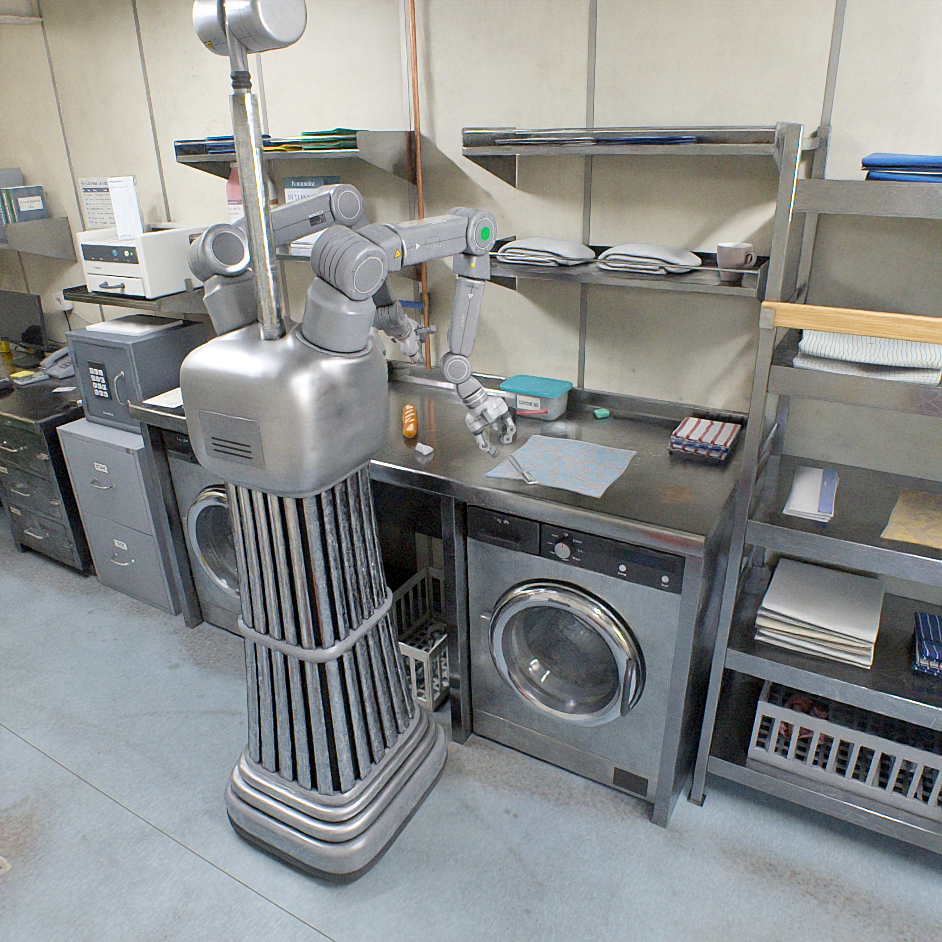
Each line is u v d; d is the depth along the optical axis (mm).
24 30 2949
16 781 2136
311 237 2373
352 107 2316
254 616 1712
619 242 2055
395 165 2169
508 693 2135
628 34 1835
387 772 1887
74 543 3057
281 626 1691
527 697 2038
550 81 1978
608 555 1772
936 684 1686
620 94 1902
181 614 2911
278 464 1432
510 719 2173
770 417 2026
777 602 1829
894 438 1881
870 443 1917
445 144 2206
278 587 1667
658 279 1752
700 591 1641
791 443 2023
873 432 1902
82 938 1695
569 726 2061
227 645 2726
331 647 1669
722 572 1885
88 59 2824
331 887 1821
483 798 2068
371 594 1784
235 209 2486
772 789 1886
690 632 1682
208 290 1564
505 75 2034
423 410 2304
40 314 3386
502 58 2020
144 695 2481
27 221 3098
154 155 2837
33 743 2278
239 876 1851
